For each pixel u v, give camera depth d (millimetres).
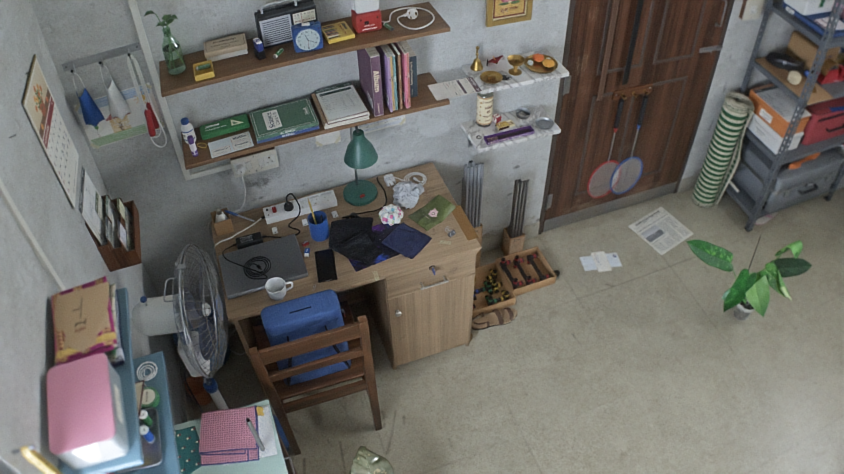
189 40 2134
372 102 2367
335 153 2722
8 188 1375
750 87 3388
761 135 3312
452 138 2894
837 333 3060
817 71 2766
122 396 1349
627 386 2932
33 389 1227
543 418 2839
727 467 2606
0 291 1197
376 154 2507
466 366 3045
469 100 2774
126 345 1445
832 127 3268
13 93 1531
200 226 2729
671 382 2932
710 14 2893
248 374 3029
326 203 2711
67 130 1981
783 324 3125
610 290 3333
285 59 2103
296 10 2102
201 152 2281
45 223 1594
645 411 2834
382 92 2455
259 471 1957
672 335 3119
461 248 2561
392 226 2649
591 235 3607
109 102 2144
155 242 2697
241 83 2331
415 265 2506
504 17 2520
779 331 3096
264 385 2242
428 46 2509
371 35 2193
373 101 2345
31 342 1292
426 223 2636
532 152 3137
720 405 2827
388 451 2749
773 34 3146
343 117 2323
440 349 3022
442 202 2698
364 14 2155
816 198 3781
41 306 1415
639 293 3312
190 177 2521
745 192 3656
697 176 3784
